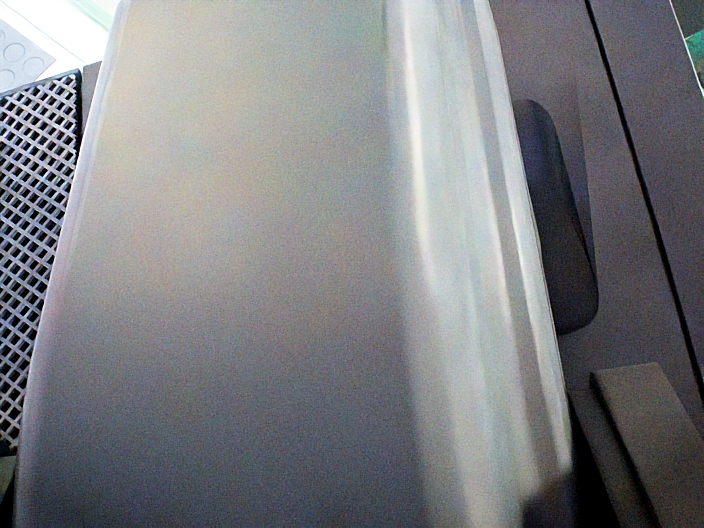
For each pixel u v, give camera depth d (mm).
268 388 90
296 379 90
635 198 138
